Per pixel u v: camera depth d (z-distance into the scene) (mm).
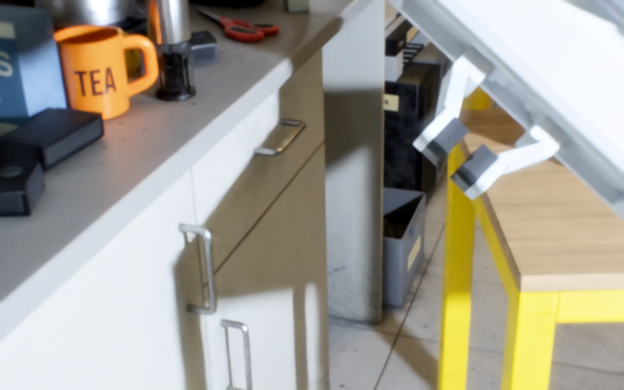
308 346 1544
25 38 911
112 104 994
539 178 876
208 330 1110
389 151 2615
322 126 1467
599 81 380
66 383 808
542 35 382
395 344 2106
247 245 1204
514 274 732
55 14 1231
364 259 2116
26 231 764
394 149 2607
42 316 759
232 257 1157
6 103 942
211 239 988
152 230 933
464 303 1137
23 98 928
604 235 768
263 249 1266
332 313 2218
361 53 1891
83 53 956
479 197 889
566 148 404
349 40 1887
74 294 803
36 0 1244
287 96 1285
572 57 381
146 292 937
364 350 2087
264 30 1286
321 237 1540
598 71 381
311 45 1277
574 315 729
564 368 2005
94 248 776
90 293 829
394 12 2573
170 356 1013
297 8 1409
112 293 869
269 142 1237
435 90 2632
